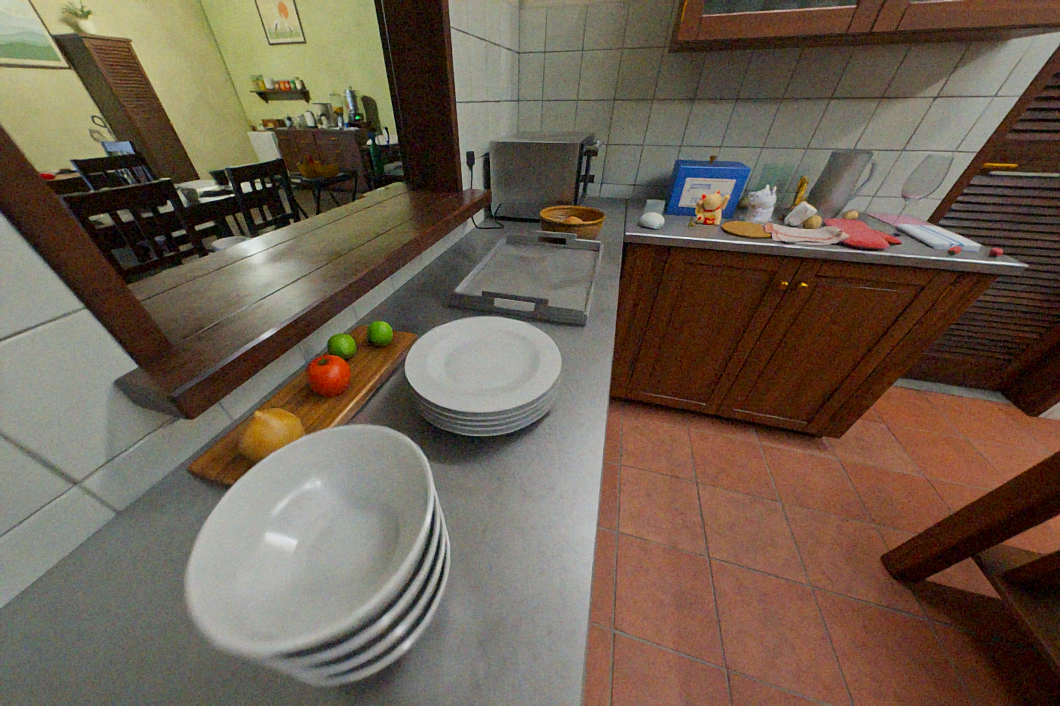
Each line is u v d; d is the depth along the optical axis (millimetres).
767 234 1121
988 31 891
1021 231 1400
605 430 483
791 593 1069
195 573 196
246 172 2028
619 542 1195
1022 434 1559
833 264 1079
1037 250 1418
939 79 1114
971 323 1632
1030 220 1367
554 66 1375
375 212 890
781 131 1297
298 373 589
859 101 1193
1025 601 859
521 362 519
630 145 1461
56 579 337
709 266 1194
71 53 3953
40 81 3854
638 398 1637
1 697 270
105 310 348
